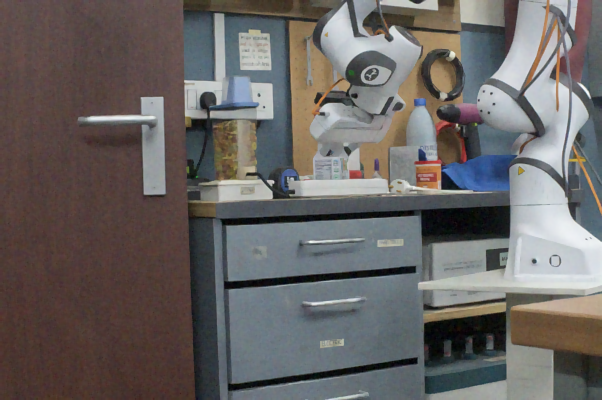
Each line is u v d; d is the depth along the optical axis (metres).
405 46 1.987
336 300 1.948
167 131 1.818
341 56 1.967
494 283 1.804
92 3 1.791
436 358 2.330
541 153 1.850
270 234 1.907
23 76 1.769
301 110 2.452
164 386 1.817
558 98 1.827
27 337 1.771
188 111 2.257
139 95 1.808
